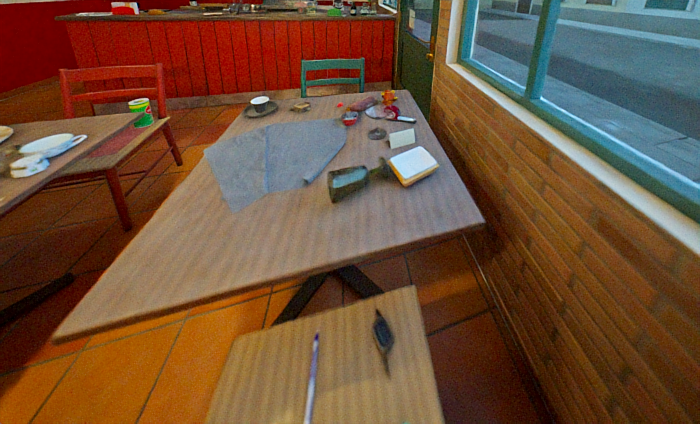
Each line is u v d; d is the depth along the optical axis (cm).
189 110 199.4
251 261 45.3
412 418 41.4
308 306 80.9
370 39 234.0
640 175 47.8
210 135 168.3
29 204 112.7
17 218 106.1
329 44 223.6
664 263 39.7
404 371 46.4
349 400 42.9
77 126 83.7
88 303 38.6
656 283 40.7
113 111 188.7
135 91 123.8
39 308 77.8
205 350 70.4
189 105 203.3
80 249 95.1
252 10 347.5
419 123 94.0
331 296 83.8
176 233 49.7
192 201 57.1
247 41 202.9
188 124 180.1
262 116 94.5
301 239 49.5
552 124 67.9
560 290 58.8
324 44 222.2
